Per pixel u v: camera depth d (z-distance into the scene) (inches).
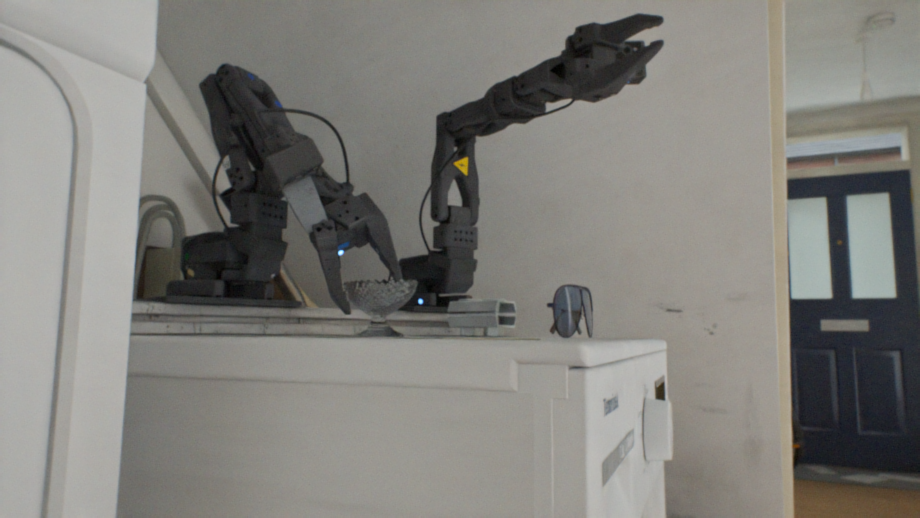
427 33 36.91
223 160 25.91
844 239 179.83
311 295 55.82
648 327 46.23
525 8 34.30
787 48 143.73
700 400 49.41
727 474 54.11
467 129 32.17
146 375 17.37
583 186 40.29
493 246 45.78
